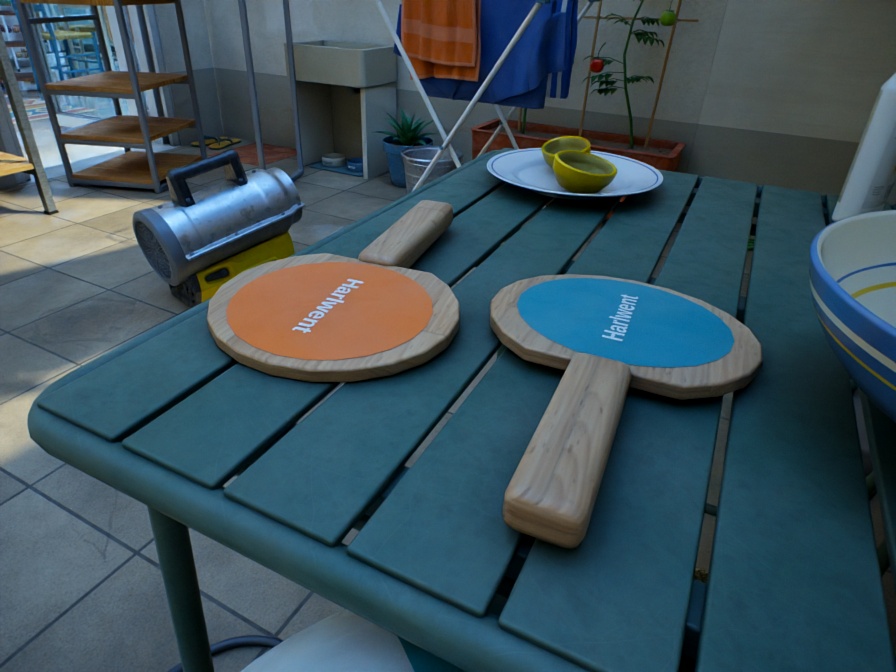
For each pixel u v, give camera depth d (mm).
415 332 362
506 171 673
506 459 286
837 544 247
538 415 316
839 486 276
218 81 3769
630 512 259
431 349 350
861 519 259
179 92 3574
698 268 488
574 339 354
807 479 279
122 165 3050
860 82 2245
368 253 443
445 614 219
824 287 271
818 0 2201
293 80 2970
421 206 523
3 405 1448
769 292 453
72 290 1980
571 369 314
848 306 251
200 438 293
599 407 283
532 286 422
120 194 2851
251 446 289
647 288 428
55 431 302
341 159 3342
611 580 229
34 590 1018
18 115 2376
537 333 360
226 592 1025
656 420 315
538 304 396
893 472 285
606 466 283
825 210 649
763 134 2470
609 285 430
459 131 3122
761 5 2288
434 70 1985
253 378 338
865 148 553
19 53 6234
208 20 3597
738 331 374
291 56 2914
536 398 329
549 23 1782
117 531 1131
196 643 450
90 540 1111
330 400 322
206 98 3754
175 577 414
